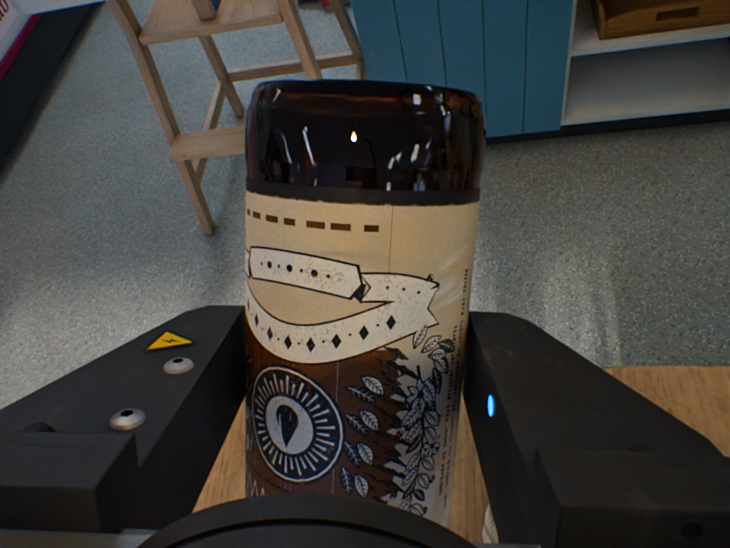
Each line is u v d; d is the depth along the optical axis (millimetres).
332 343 128
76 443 85
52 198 1851
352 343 127
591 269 1303
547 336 140
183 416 110
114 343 1473
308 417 133
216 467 445
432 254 127
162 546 60
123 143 1933
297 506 59
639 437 100
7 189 1928
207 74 2054
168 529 62
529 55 1259
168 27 1187
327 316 127
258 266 135
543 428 102
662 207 1354
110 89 2133
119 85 2135
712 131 1445
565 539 75
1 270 1714
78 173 1895
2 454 82
